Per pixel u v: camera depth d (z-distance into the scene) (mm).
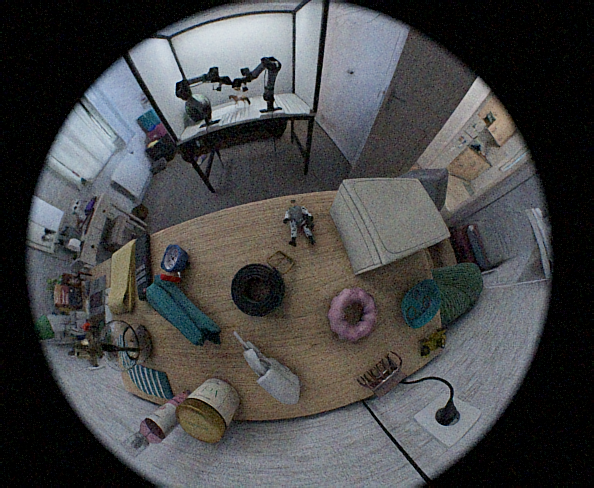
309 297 222
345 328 181
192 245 249
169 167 1674
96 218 578
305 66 519
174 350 190
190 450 69
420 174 533
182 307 176
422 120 543
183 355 189
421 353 178
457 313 216
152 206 1430
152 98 301
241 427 147
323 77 1064
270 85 532
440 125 514
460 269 324
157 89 307
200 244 249
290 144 1665
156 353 184
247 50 418
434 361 177
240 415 158
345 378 181
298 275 232
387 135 780
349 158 1493
